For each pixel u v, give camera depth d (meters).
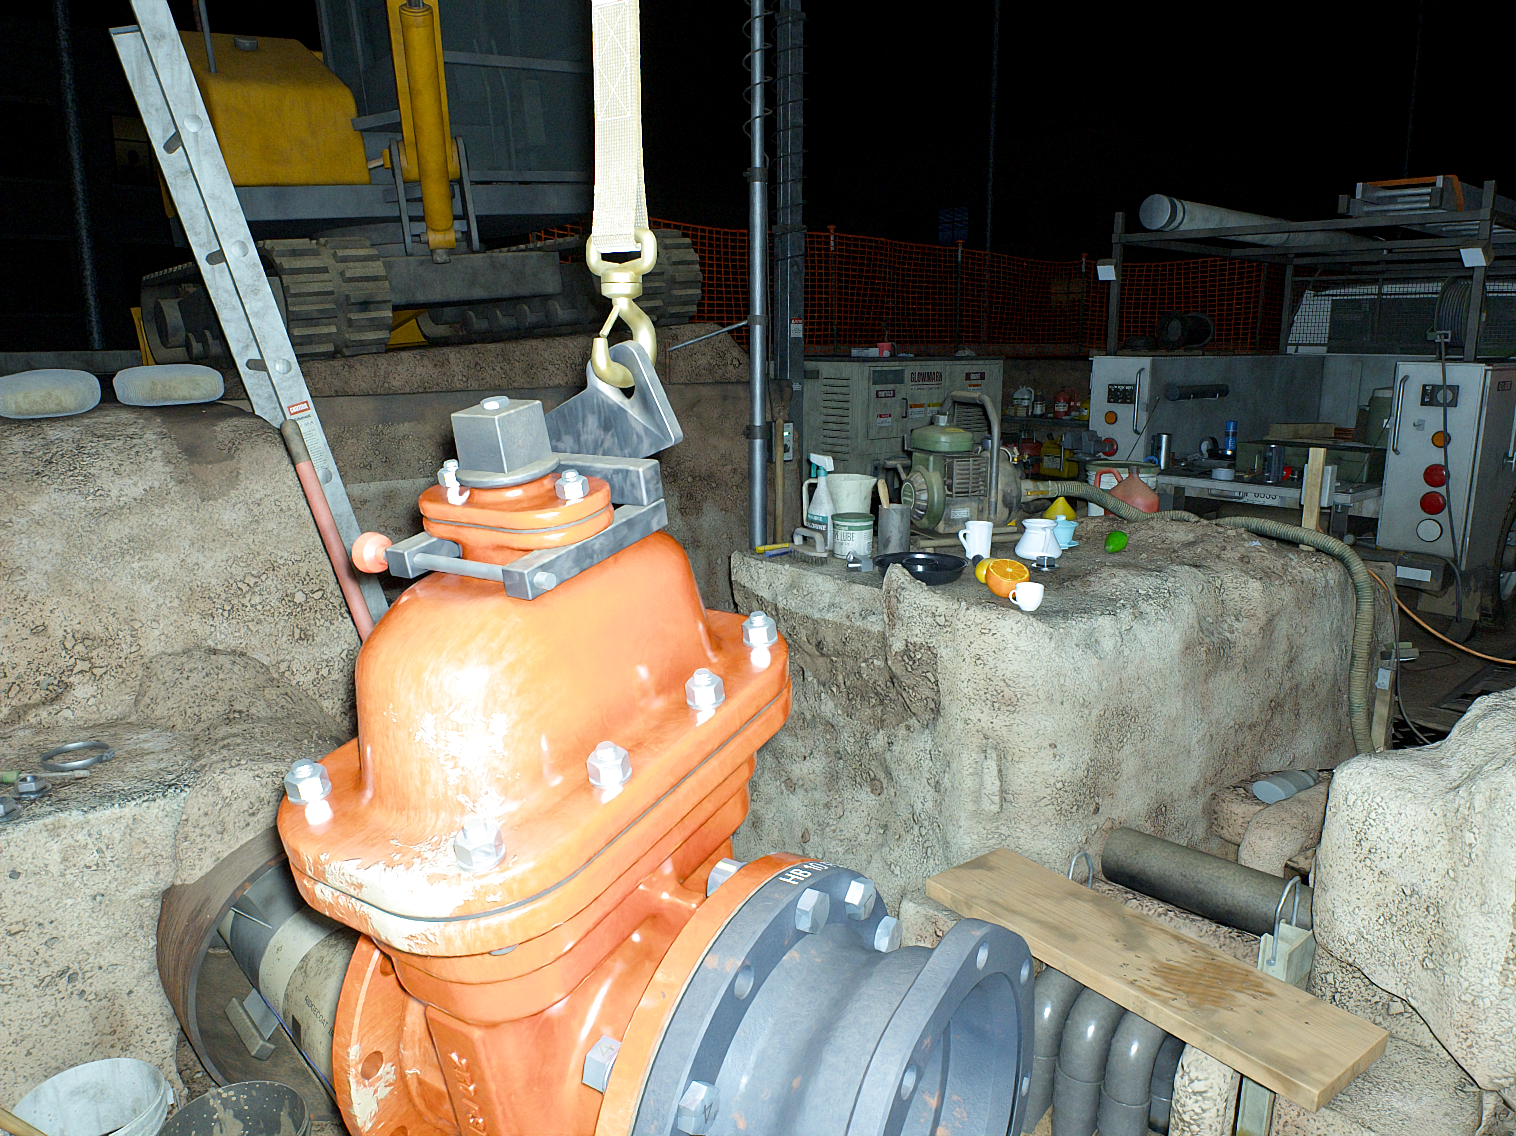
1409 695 4.664
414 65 3.920
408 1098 0.978
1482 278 4.669
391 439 3.965
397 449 3.984
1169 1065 1.968
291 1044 2.226
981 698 2.242
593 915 0.803
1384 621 3.205
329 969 1.944
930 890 2.157
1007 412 10.329
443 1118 0.967
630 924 0.863
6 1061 1.852
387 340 4.220
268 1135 1.890
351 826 0.757
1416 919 1.523
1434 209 5.054
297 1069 2.140
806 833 2.781
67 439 2.716
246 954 2.151
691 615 0.904
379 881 0.697
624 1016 0.867
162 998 2.028
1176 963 1.859
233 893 1.851
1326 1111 1.542
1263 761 2.757
